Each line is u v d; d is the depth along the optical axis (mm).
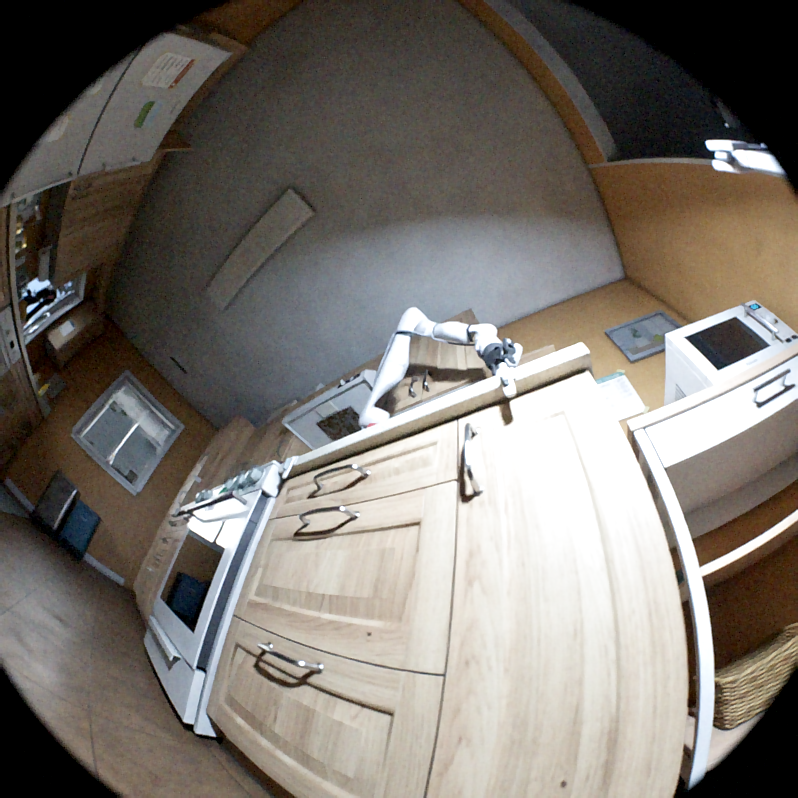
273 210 1394
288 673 347
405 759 172
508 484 401
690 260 625
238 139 996
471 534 373
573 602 230
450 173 1199
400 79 731
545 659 203
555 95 584
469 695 213
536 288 1643
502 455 444
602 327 1265
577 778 74
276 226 1482
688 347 467
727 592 294
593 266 1412
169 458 2634
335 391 1575
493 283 1687
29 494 962
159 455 2516
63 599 423
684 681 86
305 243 1630
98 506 1694
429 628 305
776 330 213
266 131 985
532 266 1539
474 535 369
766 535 146
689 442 350
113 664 338
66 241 622
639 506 246
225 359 2468
